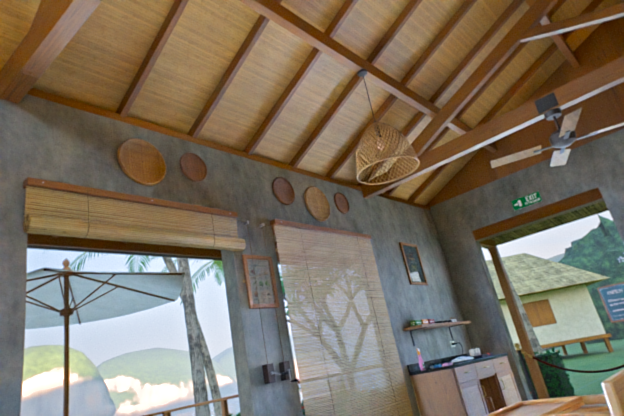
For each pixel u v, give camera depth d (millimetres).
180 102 3828
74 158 3170
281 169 4798
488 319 6453
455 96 5234
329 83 4485
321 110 4684
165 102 3762
